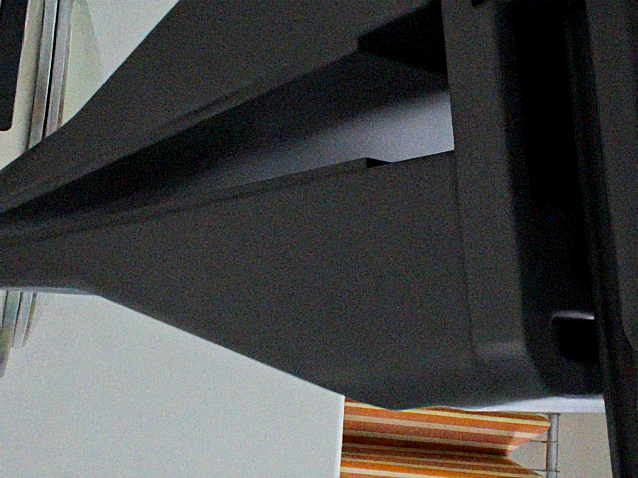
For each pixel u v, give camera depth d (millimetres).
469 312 107
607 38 101
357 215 116
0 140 592
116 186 151
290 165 150
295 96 129
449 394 109
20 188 152
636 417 104
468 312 107
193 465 947
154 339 956
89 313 947
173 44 136
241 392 965
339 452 977
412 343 110
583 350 112
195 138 137
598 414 3885
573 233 110
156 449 943
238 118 133
